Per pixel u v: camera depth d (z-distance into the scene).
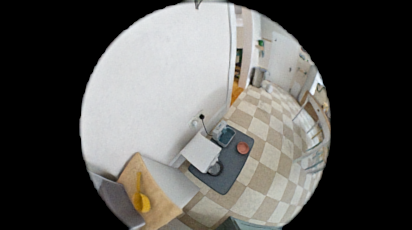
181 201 0.213
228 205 0.466
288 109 1.112
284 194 0.341
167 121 0.388
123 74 0.110
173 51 0.200
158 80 0.238
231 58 0.500
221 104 0.879
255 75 1.379
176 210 0.140
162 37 0.121
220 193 0.547
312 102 0.315
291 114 1.021
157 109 0.305
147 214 0.103
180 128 0.507
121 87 0.128
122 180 0.167
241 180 0.602
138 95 0.201
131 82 0.153
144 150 0.326
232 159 0.736
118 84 0.113
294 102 1.292
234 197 0.510
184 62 0.275
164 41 0.141
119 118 0.165
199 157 0.443
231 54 0.466
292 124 0.880
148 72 0.185
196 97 0.483
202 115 0.605
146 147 0.332
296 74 0.918
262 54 1.402
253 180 0.577
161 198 0.161
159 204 0.145
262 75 1.275
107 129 0.124
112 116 0.135
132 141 0.248
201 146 0.483
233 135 0.856
